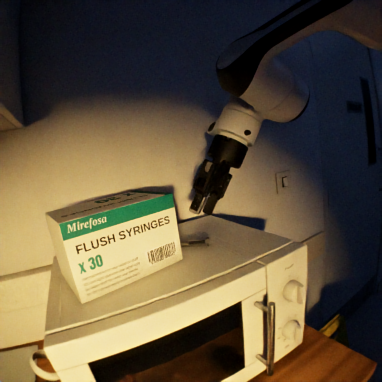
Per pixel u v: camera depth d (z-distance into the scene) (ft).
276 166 3.096
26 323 1.870
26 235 1.857
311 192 3.501
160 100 2.310
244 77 1.121
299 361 1.427
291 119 1.340
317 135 3.480
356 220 4.439
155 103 2.290
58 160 1.940
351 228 4.358
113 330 0.898
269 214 3.108
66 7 1.782
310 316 3.907
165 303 1.048
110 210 1.175
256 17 2.780
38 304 1.784
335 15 0.786
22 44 1.665
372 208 4.812
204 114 2.545
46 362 1.629
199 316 1.084
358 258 4.695
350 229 4.340
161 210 1.374
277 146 3.078
